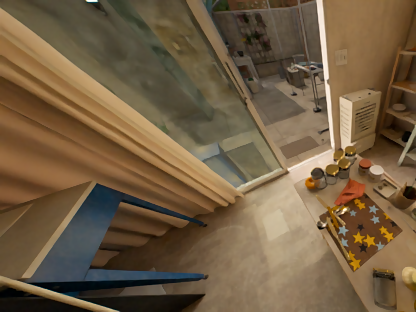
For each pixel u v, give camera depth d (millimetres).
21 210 742
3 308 513
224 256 1369
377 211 657
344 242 576
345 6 1144
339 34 1253
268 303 1117
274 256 1340
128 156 1001
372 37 1430
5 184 797
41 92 652
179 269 1318
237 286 1203
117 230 1284
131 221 1269
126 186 1115
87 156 871
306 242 1406
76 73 677
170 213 1255
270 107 3763
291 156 2324
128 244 1365
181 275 1062
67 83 694
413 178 1857
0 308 508
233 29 4980
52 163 846
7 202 809
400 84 1754
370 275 498
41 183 825
